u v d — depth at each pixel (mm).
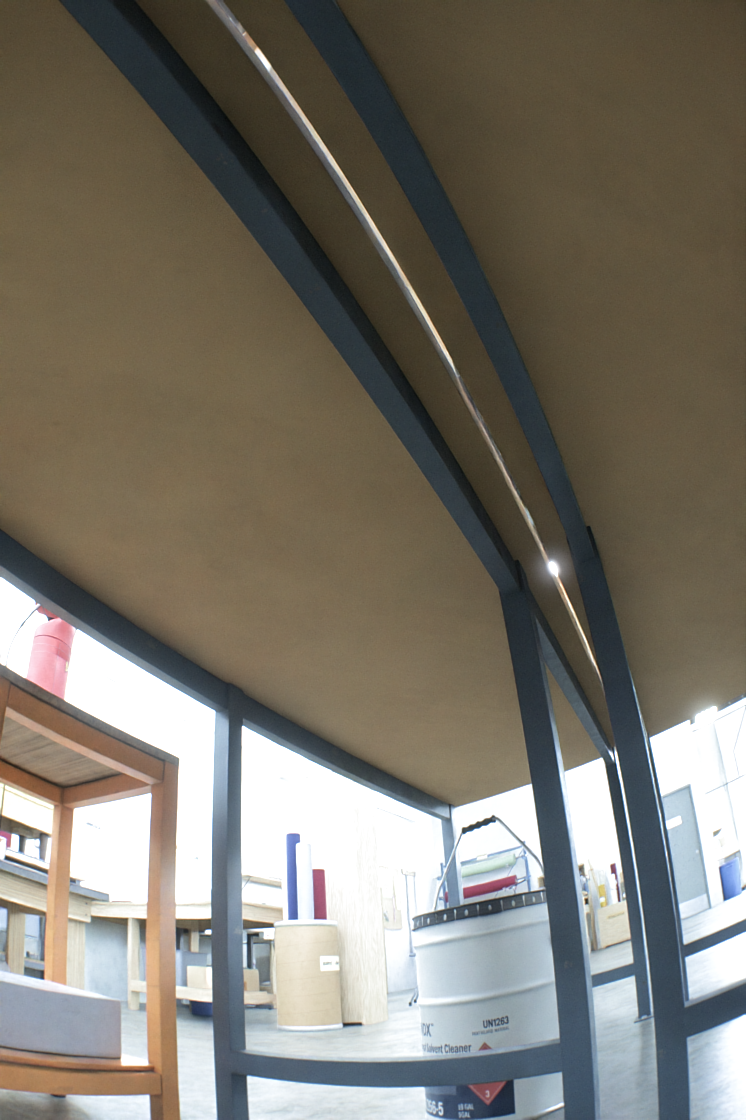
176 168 462
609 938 7459
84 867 4401
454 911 961
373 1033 2485
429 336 625
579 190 489
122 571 891
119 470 734
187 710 6328
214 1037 824
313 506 809
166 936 852
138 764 954
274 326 600
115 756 915
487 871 9506
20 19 324
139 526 817
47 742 961
